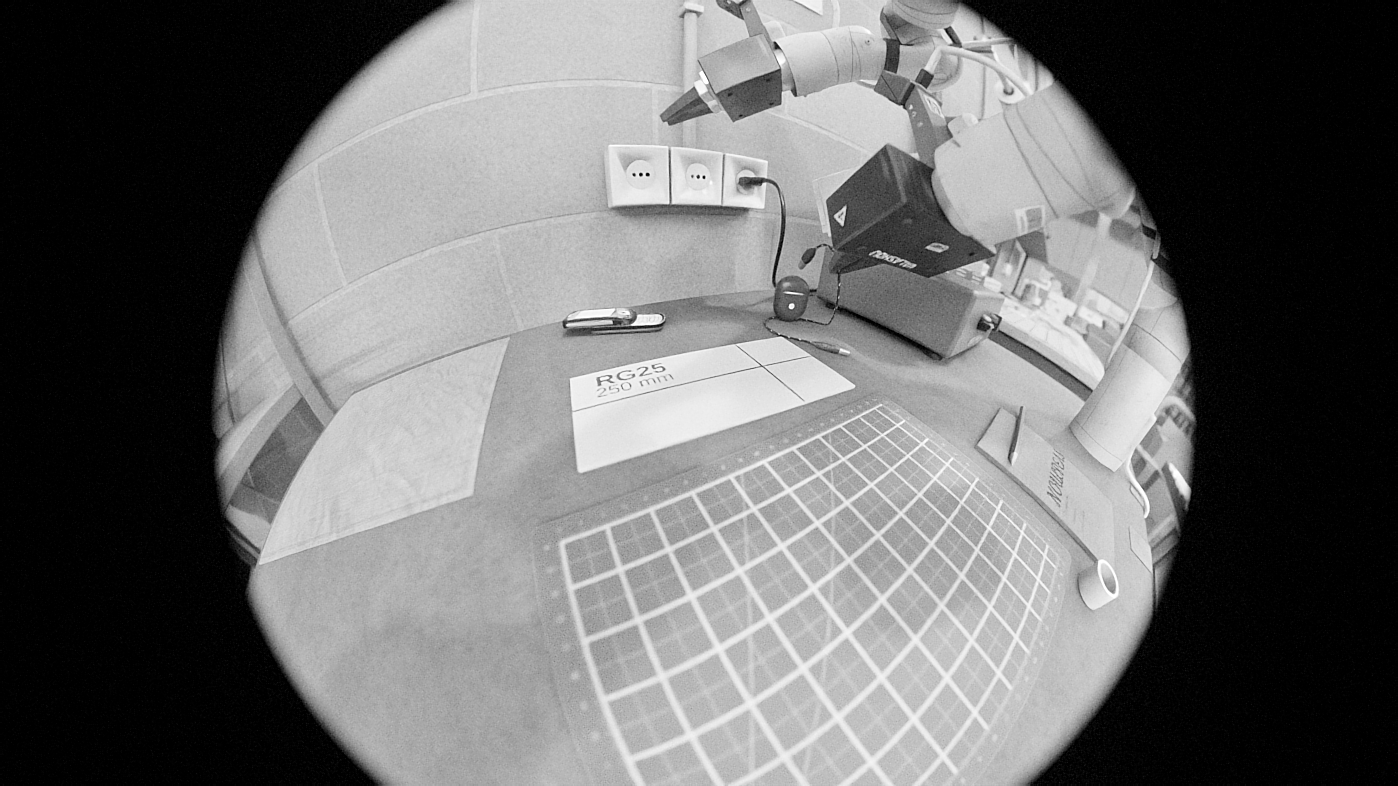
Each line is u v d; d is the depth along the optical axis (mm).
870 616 94
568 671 78
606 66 189
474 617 88
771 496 147
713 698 74
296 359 153
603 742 58
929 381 259
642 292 437
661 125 277
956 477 152
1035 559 94
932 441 181
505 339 332
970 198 87
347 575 78
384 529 109
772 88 178
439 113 133
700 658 86
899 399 229
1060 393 271
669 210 369
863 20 175
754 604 103
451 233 242
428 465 154
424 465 153
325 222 115
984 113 381
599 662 82
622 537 127
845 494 147
